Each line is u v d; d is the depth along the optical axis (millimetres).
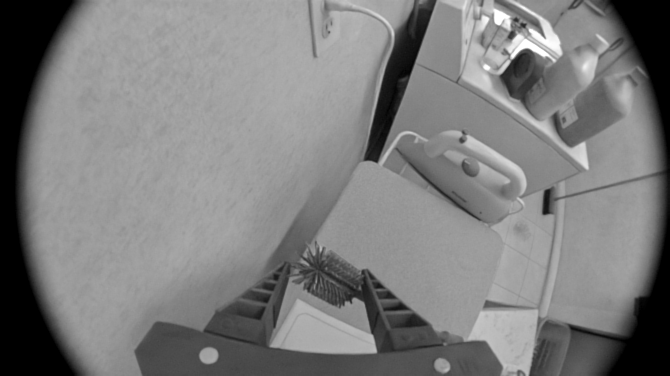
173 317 220
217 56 136
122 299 128
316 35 231
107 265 108
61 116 53
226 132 197
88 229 87
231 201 266
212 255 273
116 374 125
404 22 564
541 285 1080
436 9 350
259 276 539
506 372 311
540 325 764
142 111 101
